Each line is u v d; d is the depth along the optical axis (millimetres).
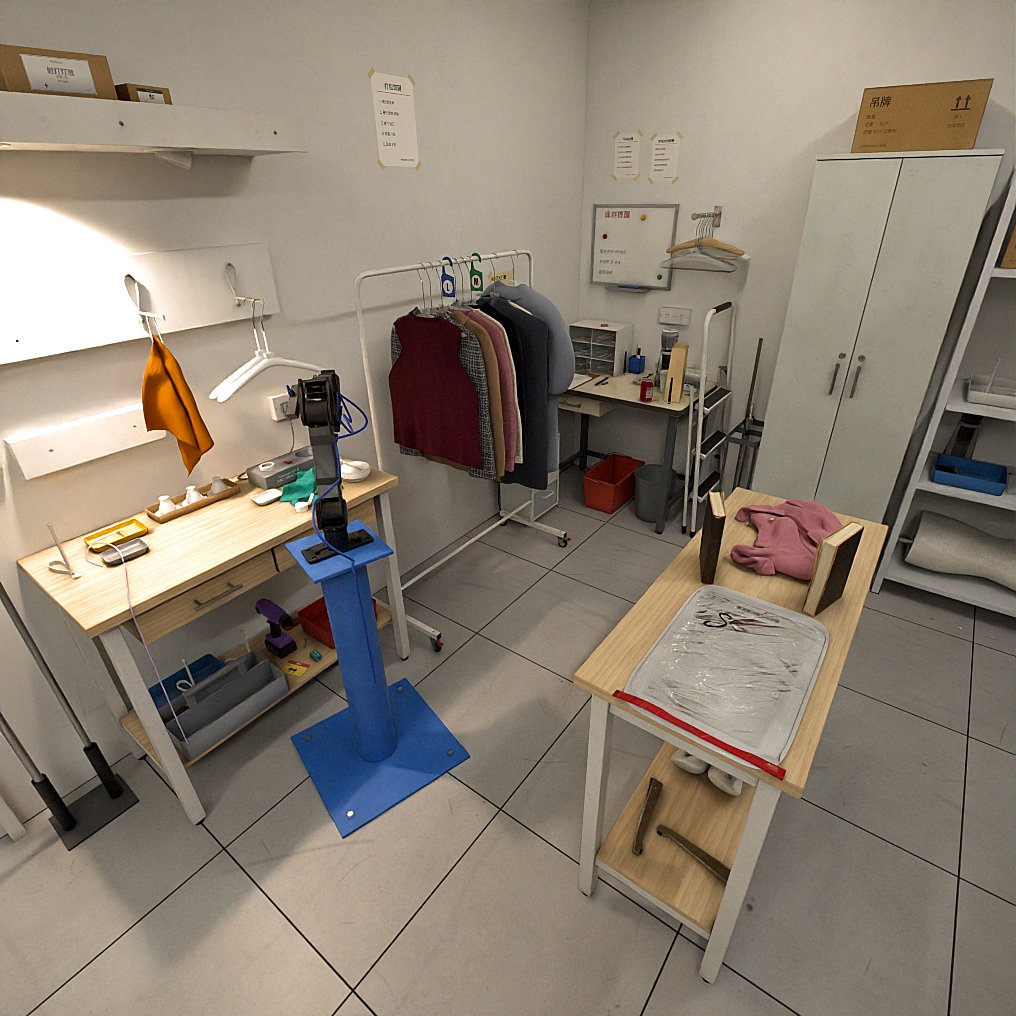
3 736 1681
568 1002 1375
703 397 2867
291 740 2064
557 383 2533
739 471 3022
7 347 1410
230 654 2145
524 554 3107
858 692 2215
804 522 1635
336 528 1576
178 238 1695
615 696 1121
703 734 1031
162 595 1453
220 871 1659
